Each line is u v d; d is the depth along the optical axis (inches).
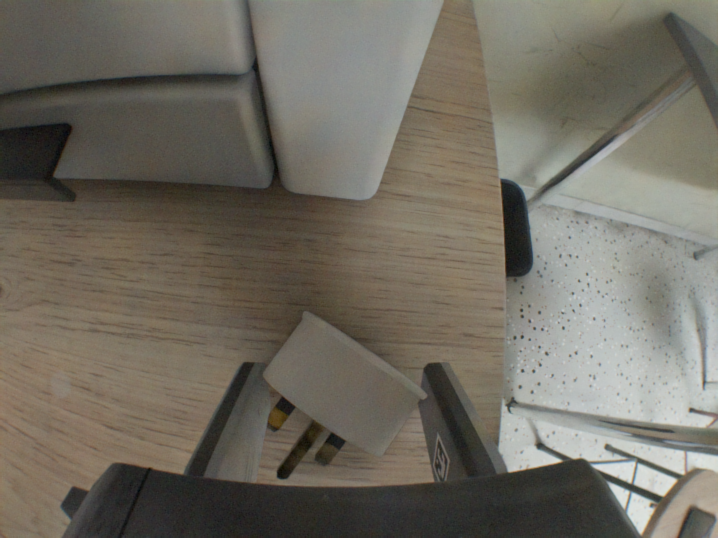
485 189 7.02
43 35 2.20
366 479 5.37
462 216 6.79
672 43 15.10
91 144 4.22
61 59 2.59
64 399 4.93
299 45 2.82
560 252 39.59
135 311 5.57
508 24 18.04
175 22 2.44
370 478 5.38
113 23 2.31
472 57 8.07
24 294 5.26
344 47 2.84
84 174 5.16
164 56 2.84
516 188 27.22
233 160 4.80
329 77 3.24
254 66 4.28
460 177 7.01
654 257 41.89
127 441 4.97
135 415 5.11
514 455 32.89
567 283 38.68
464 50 8.10
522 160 33.18
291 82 3.33
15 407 4.66
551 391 35.13
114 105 3.41
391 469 5.46
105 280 5.62
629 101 21.71
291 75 3.22
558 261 39.24
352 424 3.61
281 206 6.39
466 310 6.32
